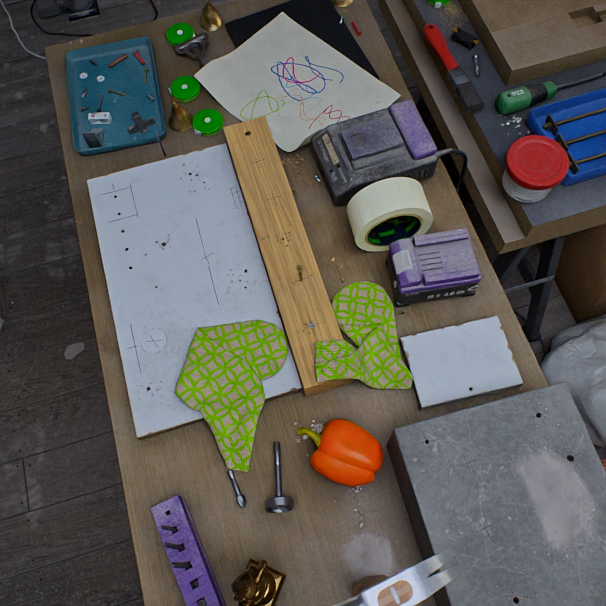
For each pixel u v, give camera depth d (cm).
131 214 94.9
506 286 179.6
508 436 71.9
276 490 78.3
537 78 108.0
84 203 98.1
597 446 161.0
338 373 80.1
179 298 89.1
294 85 105.4
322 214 95.9
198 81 107.1
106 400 170.1
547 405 73.1
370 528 77.8
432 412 83.3
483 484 69.9
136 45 109.9
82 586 151.9
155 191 96.4
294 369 84.4
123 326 87.7
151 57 108.8
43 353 176.1
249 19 111.8
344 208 96.2
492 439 71.8
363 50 108.7
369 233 90.7
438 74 113.9
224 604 74.5
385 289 90.6
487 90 107.4
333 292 90.7
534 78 107.8
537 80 107.9
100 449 164.9
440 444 71.8
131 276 90.8
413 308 89.3
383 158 92.8
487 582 66.0
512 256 125.2
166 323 87.7
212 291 89.4
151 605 75.2
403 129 93.6
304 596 75.1
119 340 86.9
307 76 106.1
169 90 105.3
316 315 84.6
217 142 101.9
